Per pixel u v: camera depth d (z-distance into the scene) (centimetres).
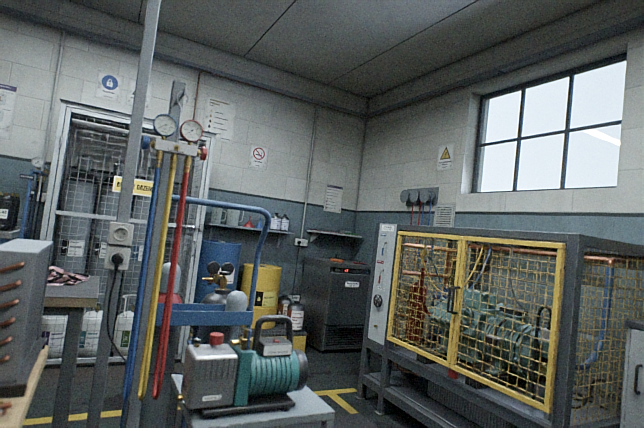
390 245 286.6
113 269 140.6
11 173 325.2
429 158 385.4
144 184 311.7
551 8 275.9
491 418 222.3
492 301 249.8
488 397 204.8
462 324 220.6
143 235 345.3
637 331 187.1
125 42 363.9
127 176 142.5
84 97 349.0
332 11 311.4
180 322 159.1
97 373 138.6
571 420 187.8
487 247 298.9
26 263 96.2
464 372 214.2
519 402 203.2
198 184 366.2
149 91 373.7
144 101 144.9
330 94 466.8
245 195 419.1
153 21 146.1
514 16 290.0
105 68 356.5
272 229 415.7
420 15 302.8
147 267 130.9
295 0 303.9
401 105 424.6
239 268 416.7
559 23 286.4
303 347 387.4
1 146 321.9
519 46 313.1
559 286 176.6
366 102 491.2
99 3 341.1
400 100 437.0
